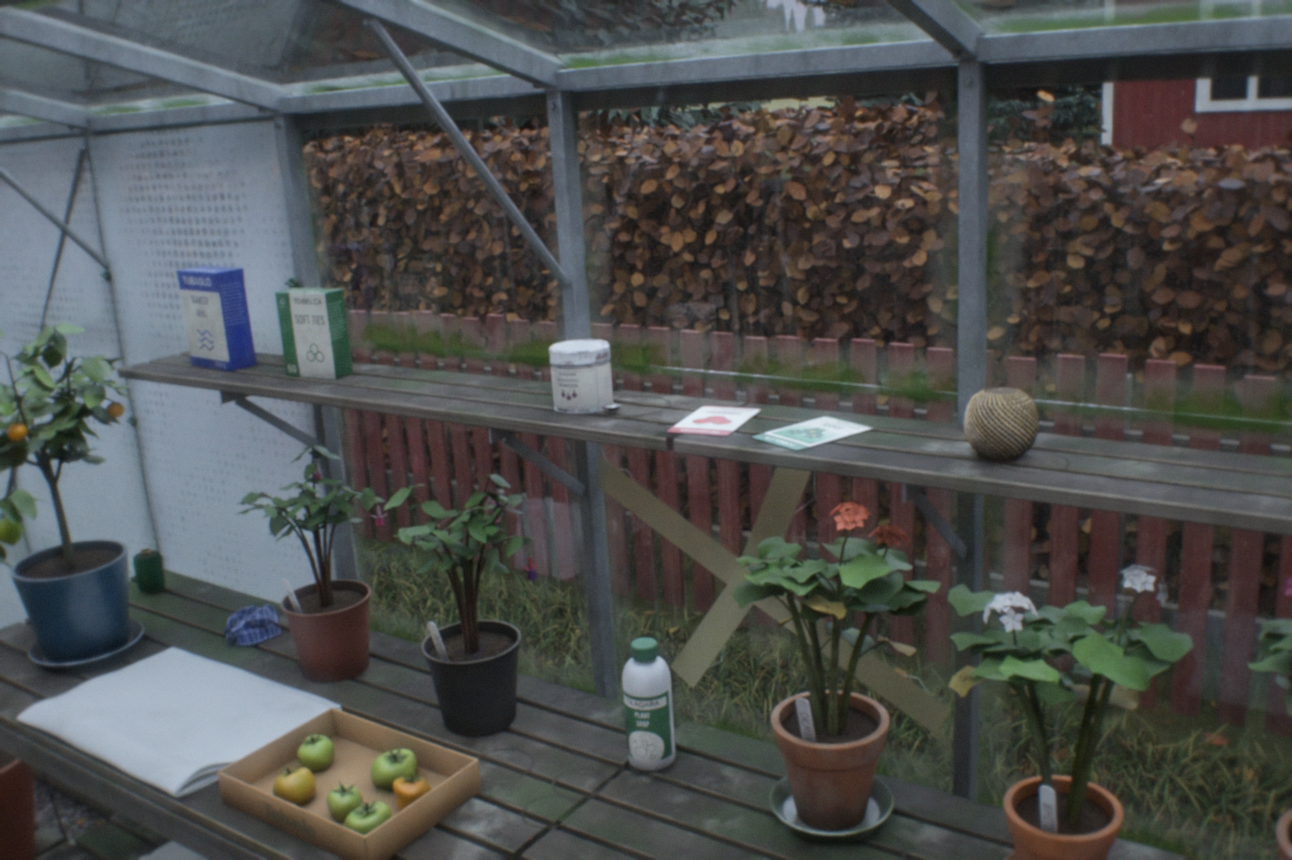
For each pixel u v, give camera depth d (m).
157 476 2.487
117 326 2.444
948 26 1.233
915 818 1.510
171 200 2.208
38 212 2.498
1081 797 1.272
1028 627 1.248
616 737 1.744
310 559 1.960
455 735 1.777
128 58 1.748
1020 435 1.253
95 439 2.589
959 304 1.401
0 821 2.593
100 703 1.897
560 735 1.759
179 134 2.145
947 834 1.462
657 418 1.542
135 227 2.299
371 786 1.645
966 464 1.277
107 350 2.476
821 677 1.487
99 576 2.028
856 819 1.478
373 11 1.364
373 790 1.635
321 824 1.497
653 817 1.554
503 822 1.550
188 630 2.208
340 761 1.715
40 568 2.088
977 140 1.339
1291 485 1.145
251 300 2.147
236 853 1.572
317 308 1.876
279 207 2.046
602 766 1.669
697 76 1.519
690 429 1.473
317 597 2.018
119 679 1.985
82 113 2.309
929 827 1.479
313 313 1.882
